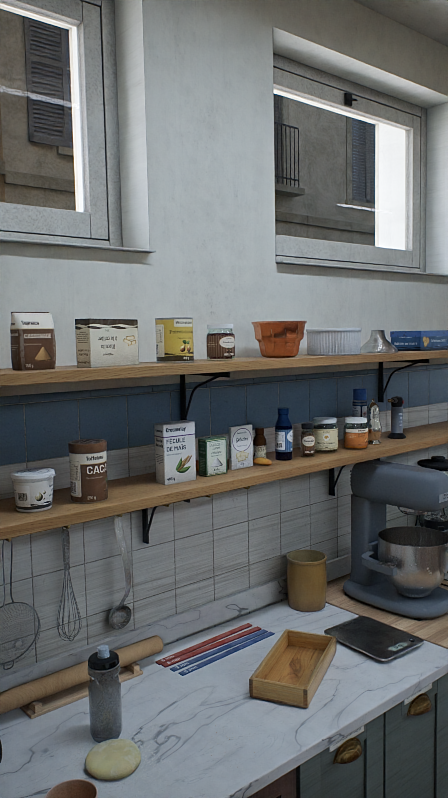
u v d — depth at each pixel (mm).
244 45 2081
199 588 2083
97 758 1410
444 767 1935
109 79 1940
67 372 1468
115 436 1854
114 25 1941
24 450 1683
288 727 1552
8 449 1656
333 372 2439
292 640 1941
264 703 1655
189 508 2039
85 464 1569
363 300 2534
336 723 1564
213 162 2028
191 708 1639
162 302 1936
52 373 1446
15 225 1786
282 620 2135
